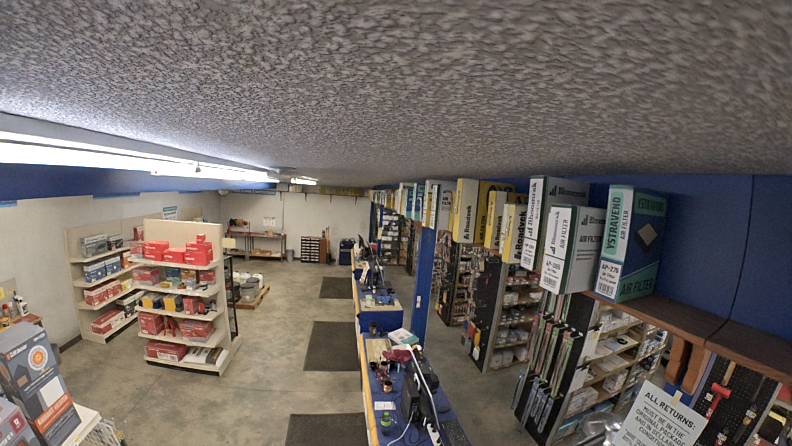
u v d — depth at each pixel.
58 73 0.147
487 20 0.152
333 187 8.446
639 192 0.484
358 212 8.728
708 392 0.773
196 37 0.165
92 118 0.344
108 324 2.492
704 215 0.427
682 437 0.346
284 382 2.844
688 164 0.394
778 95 0.093
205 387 2.380
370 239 8.828
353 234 8.762
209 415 2.006
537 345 2.262
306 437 2.075
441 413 1.617
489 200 1.136
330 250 8.629
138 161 0.664
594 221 0.573
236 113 0.416
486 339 3.437
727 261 0.361
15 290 1.177
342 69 0.251
